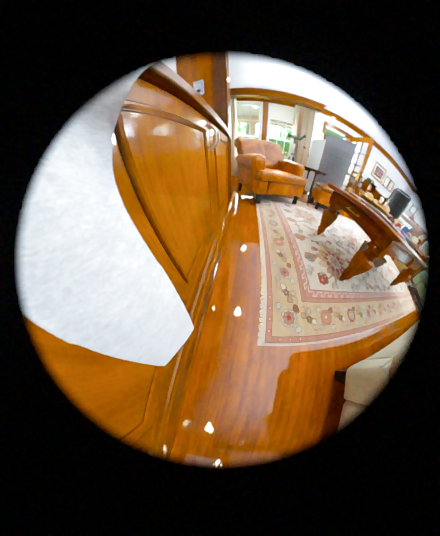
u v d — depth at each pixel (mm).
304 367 273
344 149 537
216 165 407
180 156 173
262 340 390
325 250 710
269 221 966
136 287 98
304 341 350
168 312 162
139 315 101
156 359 147
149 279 122
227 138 501
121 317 77
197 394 245
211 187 423
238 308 499
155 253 181
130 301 88
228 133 422
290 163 993
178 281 282
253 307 497
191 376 299
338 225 1012
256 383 270
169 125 102
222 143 427
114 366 71
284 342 368
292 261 655
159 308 138
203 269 446
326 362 252
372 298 358
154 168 125
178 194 214
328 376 200
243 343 393
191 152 205
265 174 888
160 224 181
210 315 483
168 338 171
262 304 501
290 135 1194
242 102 970
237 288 568
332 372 205
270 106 905
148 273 121
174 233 234
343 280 491
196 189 294
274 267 633
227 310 496
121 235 83
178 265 261
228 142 528
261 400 213
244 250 739
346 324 334
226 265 666
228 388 265
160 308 141
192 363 328
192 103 102
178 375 212
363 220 296
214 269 598
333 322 367
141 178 110
